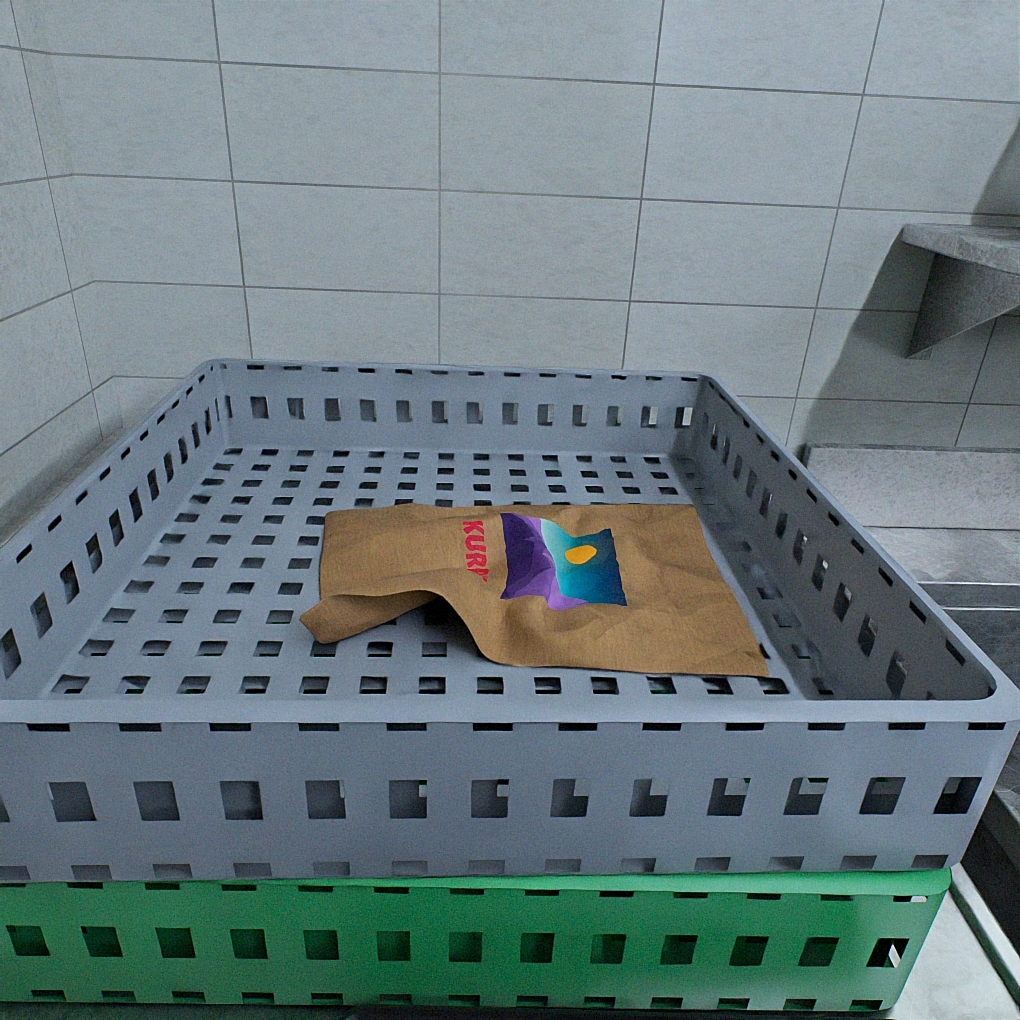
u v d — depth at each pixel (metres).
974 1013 0.413
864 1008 0.412
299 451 0.789
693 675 0.484
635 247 0.789
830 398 0.869
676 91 0.726
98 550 0.531
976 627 0.840
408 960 0.401
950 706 0.330
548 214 0.772
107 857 0.338
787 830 0.352
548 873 0.358
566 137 0.741
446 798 0.332
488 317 0.816
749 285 0.810
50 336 0.708
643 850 0.353
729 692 0.486
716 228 0.783
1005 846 0.543
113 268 0.782
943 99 0.736
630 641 0.497
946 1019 0.410
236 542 0.607
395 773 0.324
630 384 0.762
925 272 0.809
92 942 0.391
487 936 0.375
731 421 0.690
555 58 0.711
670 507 0.678
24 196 0.662
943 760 0.336
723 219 0.779
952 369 0.858
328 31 0.695
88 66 0.702
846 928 0.376
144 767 0.316
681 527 0.645
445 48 0.704
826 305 0.822
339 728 0.312
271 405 0.754
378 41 0.700
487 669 0.480
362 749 0.317
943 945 0.447
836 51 0.715
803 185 0.767
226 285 0.793
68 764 0.313
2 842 0.331
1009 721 0.328
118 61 0.701
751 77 0.723
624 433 0.785
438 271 0.793
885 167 0.762
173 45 0.697
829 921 0.373
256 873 0.357
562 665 0.482
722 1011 0.408
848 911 0.370
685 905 0.366
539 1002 0.408
